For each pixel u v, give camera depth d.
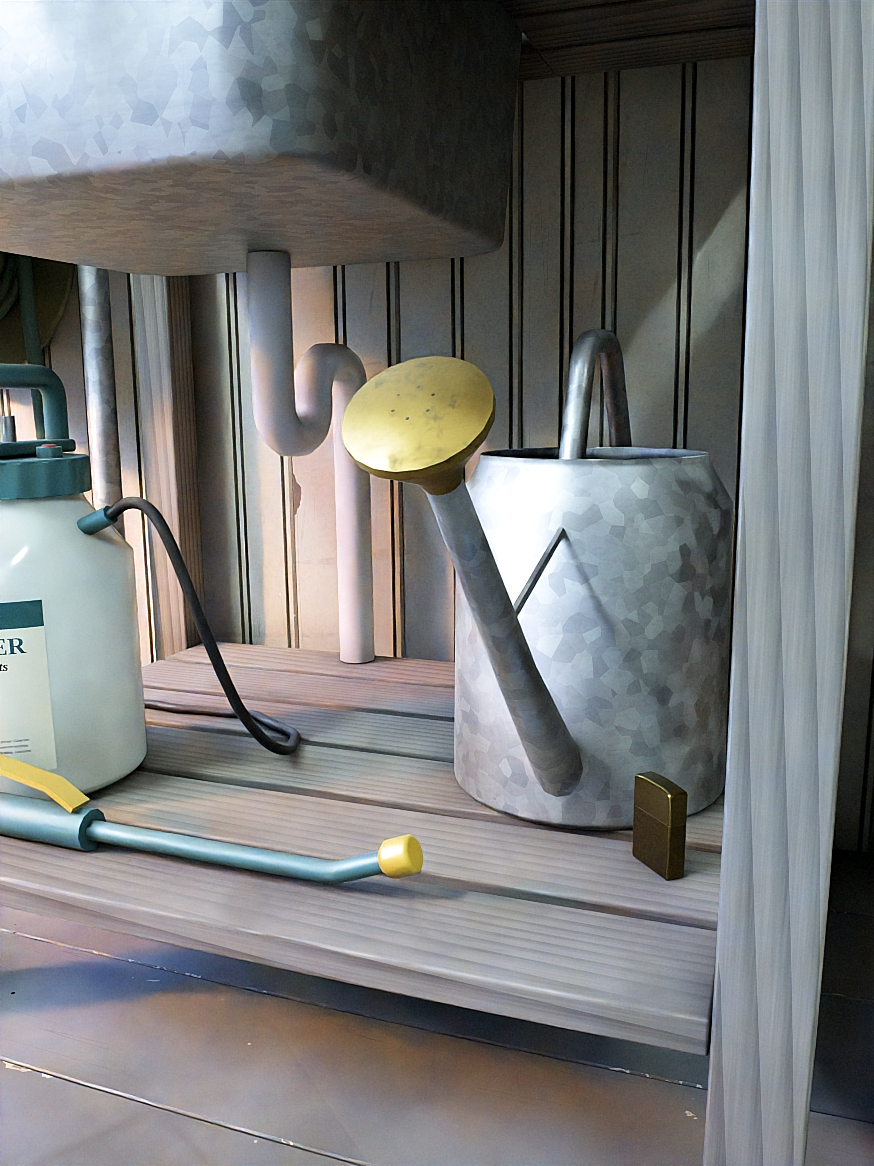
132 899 0.553
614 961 0.487
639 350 0.954
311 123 0.517
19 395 1.223
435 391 0.365
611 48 0.836
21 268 1.060
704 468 0.641
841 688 0.390
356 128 0.551
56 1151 0.583
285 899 0.553
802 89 0.356
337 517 1.029
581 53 0.848
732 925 0.423
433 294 1.016
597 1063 0.661
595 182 0.940
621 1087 0.638
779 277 0.371
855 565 0.921
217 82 0.503
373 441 0.360
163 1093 0.635
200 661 1.070
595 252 0.952
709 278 0.920
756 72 0.361
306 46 0.505
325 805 0.683
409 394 0.367
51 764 0.671
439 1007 0.727
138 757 0.736
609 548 0.602
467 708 0.681
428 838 0.630
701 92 0.893
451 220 0.715
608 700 0.618
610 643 0.612
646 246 0.935
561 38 0.812
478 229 0.770
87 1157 0.579
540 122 0.948
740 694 0.404
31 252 0.811
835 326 0.367
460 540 0.418
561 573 0.610
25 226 0.691
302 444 0.887
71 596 0.664
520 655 0.495
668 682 0.624
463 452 0.351
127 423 1.175
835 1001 0.725
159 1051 0.678
